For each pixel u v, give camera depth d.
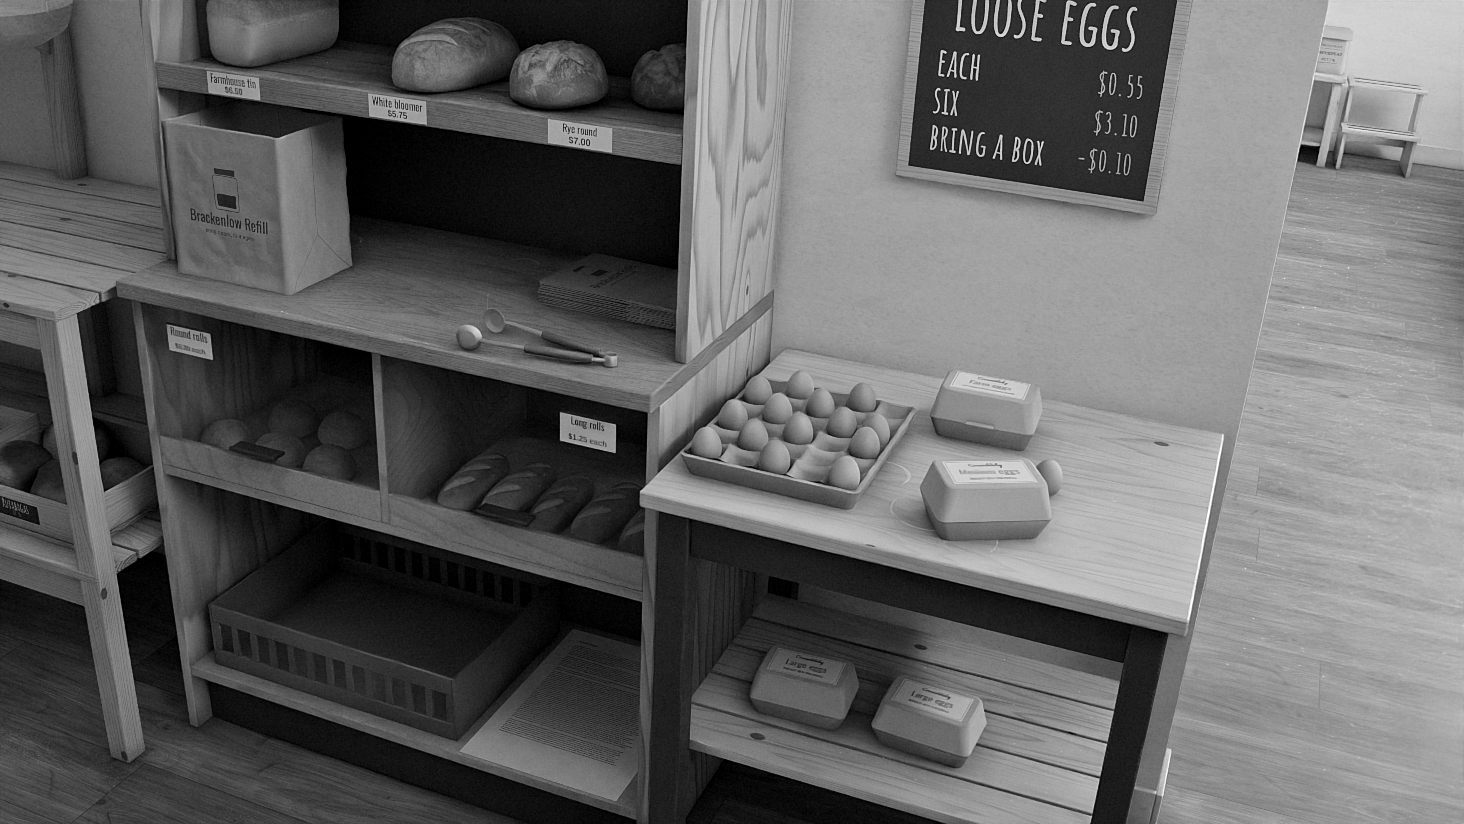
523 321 2.162
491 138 2.439
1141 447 2.099
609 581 2.130
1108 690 2.284
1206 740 2.761
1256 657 3.035
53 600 2.996
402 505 2.230
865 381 2.272
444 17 2.384
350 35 2.467
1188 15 1.952
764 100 2.124
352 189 2.590
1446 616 3.223
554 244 2.472
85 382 2.252
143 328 2.297
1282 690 2.926
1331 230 6.078
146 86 2.716
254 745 2.602
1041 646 2.441
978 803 2.017
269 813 2.437
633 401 1.954
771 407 2.035
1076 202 2.110
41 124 2.857
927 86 2.128
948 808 2.004
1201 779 2.650
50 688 2.719
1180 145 2.042
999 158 2.128
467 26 2.162
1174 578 1.756
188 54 2.264
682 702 2.042
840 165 2.250
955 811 1.999
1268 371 4.546
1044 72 2.055
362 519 2.274
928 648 2.371
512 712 2.510
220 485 2.369
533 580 2.719
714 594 2.379
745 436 1.952
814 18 2.175
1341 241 5.935
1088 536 1.843
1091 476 2.003
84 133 2.821
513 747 2.422
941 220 2.221
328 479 2.270
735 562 1.918
